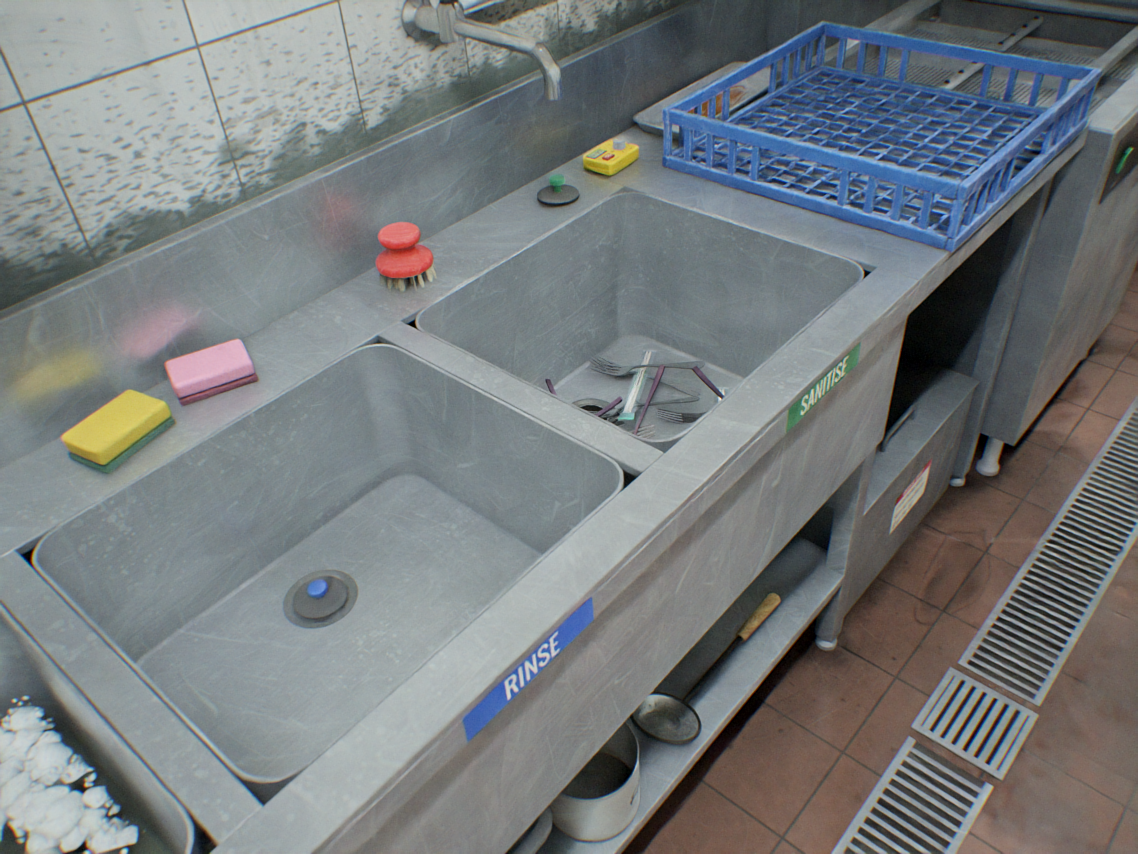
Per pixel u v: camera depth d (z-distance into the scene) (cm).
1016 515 207.4
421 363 118.9
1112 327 258.0
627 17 161.1
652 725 146.0
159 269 112.4
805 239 135.8
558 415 108.6
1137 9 206.0
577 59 152.9
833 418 125.7
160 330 115.6
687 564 107.4
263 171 119.9
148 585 110.8
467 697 80.3
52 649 87.1
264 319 126.5
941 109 164.9
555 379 156.6
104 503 102.6
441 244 141.3
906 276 126.8
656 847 155.8
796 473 123.1
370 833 76.1
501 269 136.7
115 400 110.3
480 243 140.9
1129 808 156.4
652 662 111.0
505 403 111.0
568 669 94.8
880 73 175.2
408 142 133.2
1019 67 158.8
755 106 169.9
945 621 186.9
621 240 155.3
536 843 120.1
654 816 159.9
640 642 105.9
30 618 90.1
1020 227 174.0
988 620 186.3
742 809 159.9
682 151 157.9
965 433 205.7
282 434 117.4
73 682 84.3
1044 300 183.5
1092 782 160.1
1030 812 156.8
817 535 176.9
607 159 154.4
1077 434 226.1
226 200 117.6
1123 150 169.5
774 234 137.7
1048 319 184.9
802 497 128.7
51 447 109.8
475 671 82.2
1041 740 166.4
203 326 119.9
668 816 159.7
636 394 150.3
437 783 83.8
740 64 184.7
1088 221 172.0
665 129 152.7
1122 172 176.4
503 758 91.6
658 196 149.0
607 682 103.3
